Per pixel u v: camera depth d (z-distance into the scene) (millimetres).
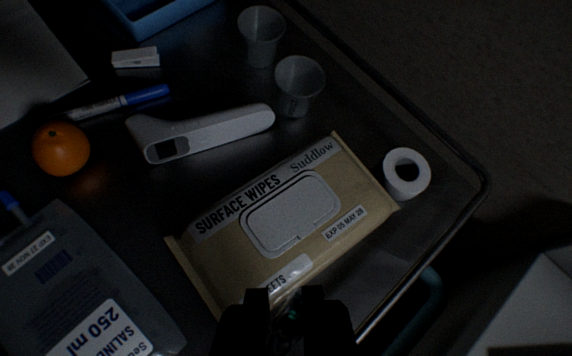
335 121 418
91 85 397
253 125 383
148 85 397
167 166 373
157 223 350
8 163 353
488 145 399
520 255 464
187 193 365
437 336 455
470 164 375
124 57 402
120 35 427
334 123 417
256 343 91
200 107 403
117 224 344
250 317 103
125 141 377
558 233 400
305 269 304
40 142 315
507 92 346
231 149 389
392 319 652
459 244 546
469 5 323
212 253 298
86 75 396
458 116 406
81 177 357
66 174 336
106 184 358
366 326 299
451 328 443
